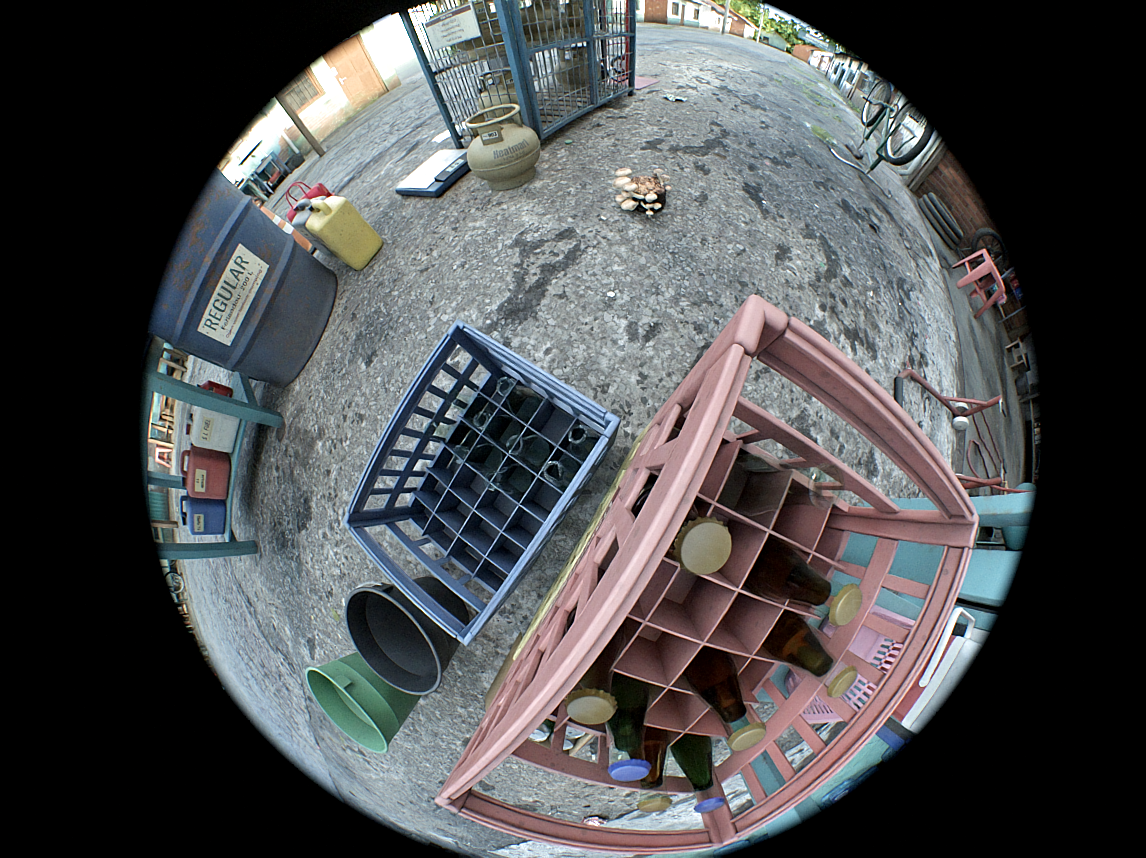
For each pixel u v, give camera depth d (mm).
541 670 110
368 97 1864
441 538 578
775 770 113
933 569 125
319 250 805
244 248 294
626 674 218
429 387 442
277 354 599
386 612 501
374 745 248
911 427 90
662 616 255
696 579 323
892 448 116
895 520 177
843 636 165
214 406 371
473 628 334
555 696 84
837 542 260
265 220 349
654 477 294
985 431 510
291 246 504
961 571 65
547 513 584
